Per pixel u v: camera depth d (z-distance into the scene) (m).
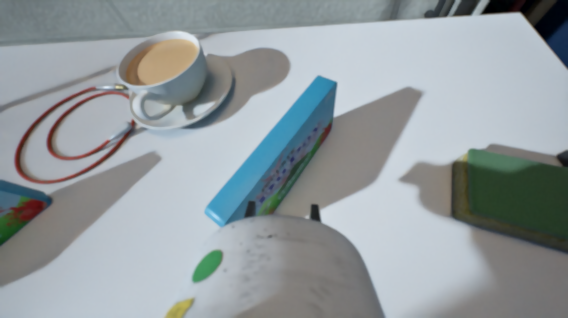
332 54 0.315
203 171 0.241
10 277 0.206
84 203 0.237
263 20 0.556
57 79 0.363
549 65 0.260
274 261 0.066
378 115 0.252
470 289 0.162
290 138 0.157
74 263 0.206
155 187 0.237
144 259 0.200
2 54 0.428
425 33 0.315
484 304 0.157
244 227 0.082
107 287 0.192
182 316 0.057
